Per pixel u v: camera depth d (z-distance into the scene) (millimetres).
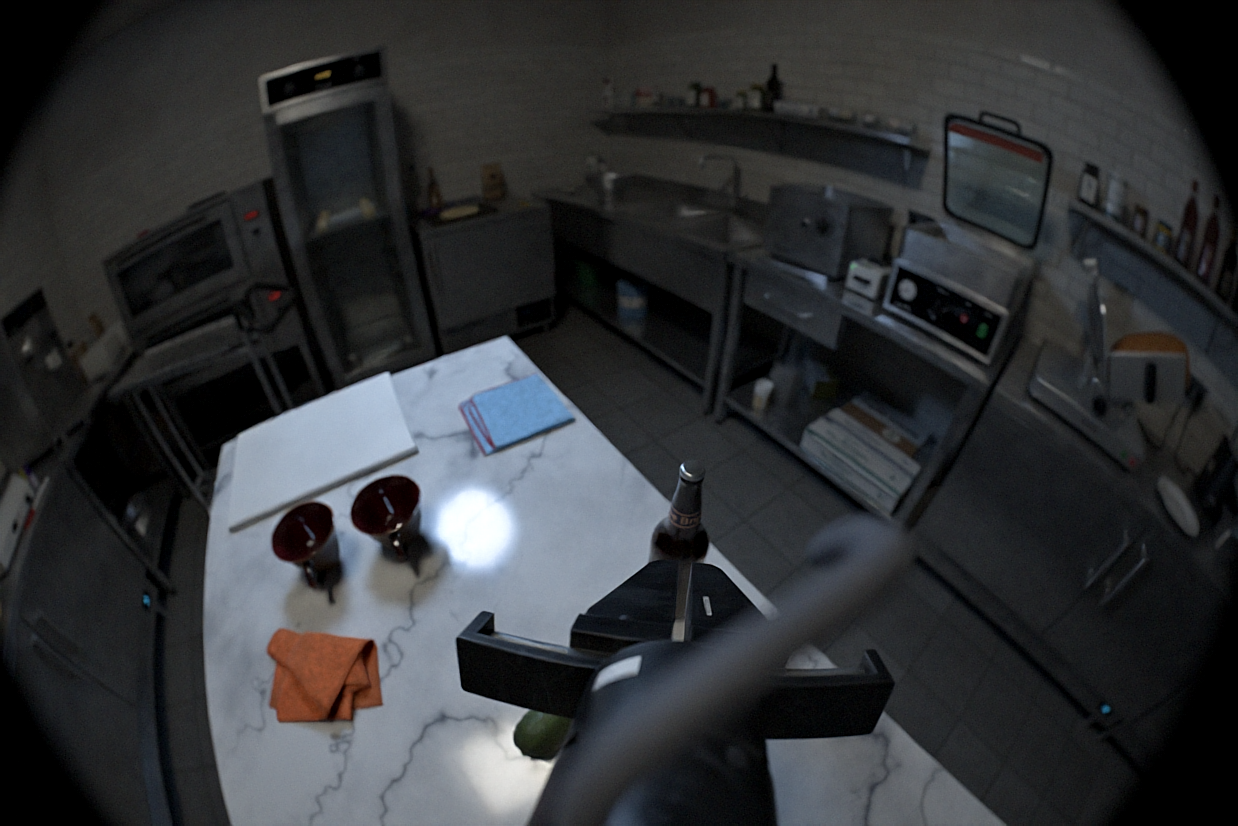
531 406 802
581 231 2589
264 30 1259
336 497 629
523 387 851
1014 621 948
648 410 2260
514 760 344
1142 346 482
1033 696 822
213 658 366
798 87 1603
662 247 2008
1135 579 490
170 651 978
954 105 1040
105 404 1490
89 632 517
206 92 1257
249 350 1201
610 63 2586
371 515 552
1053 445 754
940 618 1209
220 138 1492
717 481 1856
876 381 1939
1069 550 724
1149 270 577
